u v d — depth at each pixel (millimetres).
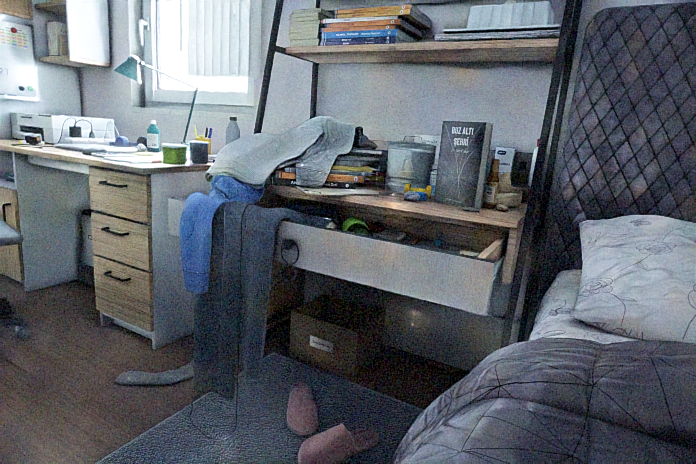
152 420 1381
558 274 1267
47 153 1896
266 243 1123
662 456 407
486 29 1318
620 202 1242
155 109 2445
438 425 497
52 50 2525
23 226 2205
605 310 820
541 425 433
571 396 455
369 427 1377
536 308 1436
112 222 1778
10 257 2258
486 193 1217
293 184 1365
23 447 1232
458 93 1624
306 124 1586
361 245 1012
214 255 1244
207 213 1201
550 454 400
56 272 2384
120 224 1754
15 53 2402
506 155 1506
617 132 1223
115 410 1415
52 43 2514
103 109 2673
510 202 1251
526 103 1517
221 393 1303
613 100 1218
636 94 1189
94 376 1589
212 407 1454
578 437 423
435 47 1395
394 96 1748
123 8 2446
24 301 2160
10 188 2188
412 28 1530
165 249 1759
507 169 1512
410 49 1435
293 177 1347
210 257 1249
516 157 1531
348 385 1638
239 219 1170
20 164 2147
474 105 1603
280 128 2045
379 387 1653
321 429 1387
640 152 1202
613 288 864
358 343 1675
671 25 1134
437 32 1628
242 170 1360
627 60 1190
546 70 1472
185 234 1222
